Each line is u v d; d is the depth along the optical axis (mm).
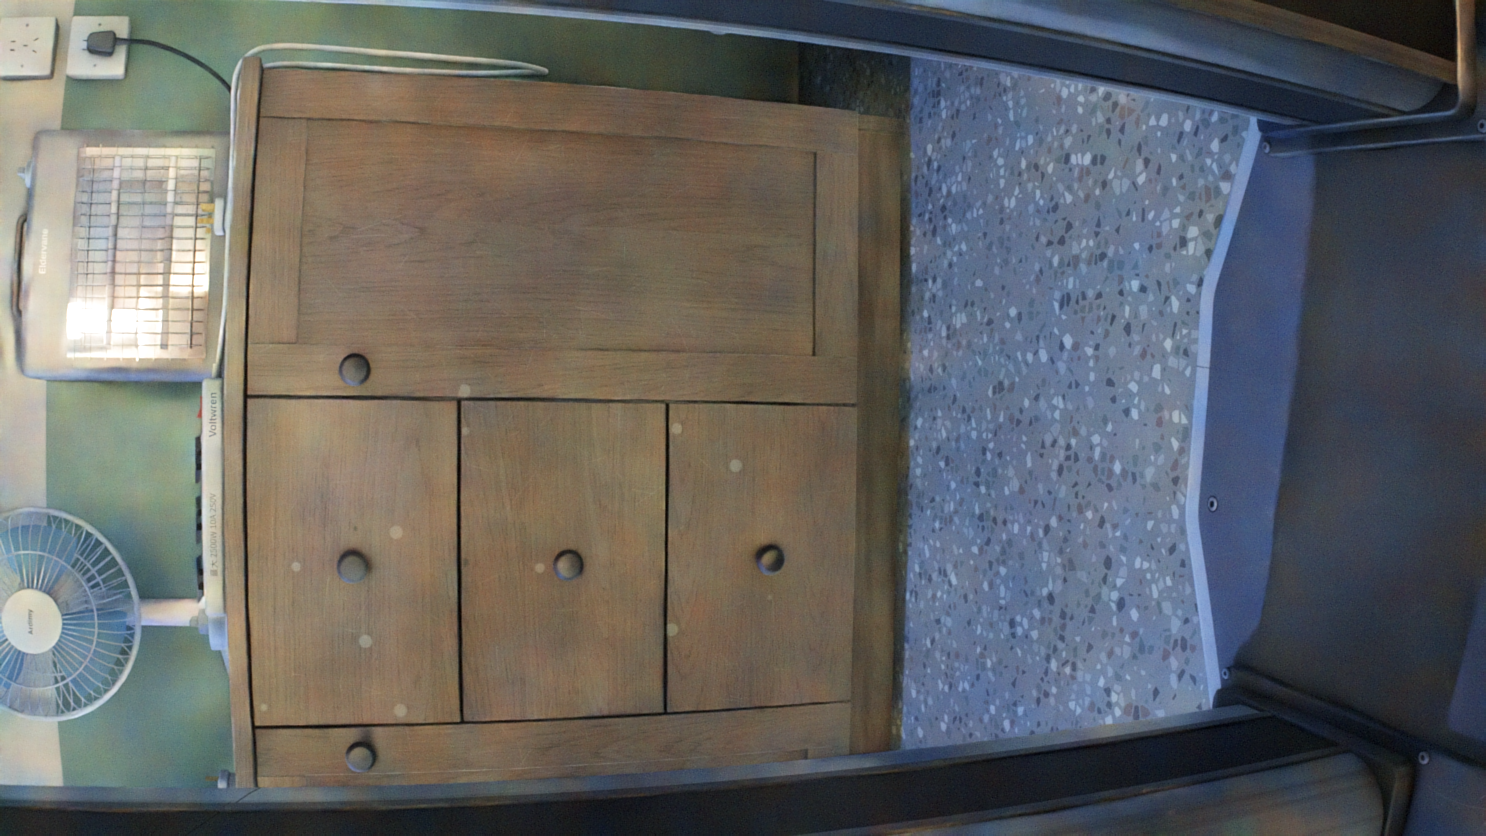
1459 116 414
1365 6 388
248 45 1563
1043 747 472
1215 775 438
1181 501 979
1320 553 510
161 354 1305
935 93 1402
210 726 1563
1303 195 520
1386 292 472
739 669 1404
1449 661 433
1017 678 1223
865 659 1492
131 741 1525
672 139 1375
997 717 1259
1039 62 428
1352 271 491
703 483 1386
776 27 399
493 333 1314
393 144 1273
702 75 1780
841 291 1438
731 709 1409
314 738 1247
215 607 1226
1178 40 380
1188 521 605
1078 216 1125
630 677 1362
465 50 1664
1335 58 394
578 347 1345
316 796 391
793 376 1420
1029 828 399
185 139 1307
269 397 1247
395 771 1276
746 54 1802
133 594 1350
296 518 1240
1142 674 1022
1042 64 431
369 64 1620
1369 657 477
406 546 1279
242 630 1210
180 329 1312
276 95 1221
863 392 1484
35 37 1432
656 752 1373
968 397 1333
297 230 1234
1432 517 447
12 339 1467
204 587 1225
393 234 1276
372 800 390
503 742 1316
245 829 357
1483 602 418
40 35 1434
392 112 1263
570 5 376
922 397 1440
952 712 1354
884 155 1488
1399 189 462
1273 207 540
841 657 1446
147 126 1520
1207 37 379
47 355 1259
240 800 380
